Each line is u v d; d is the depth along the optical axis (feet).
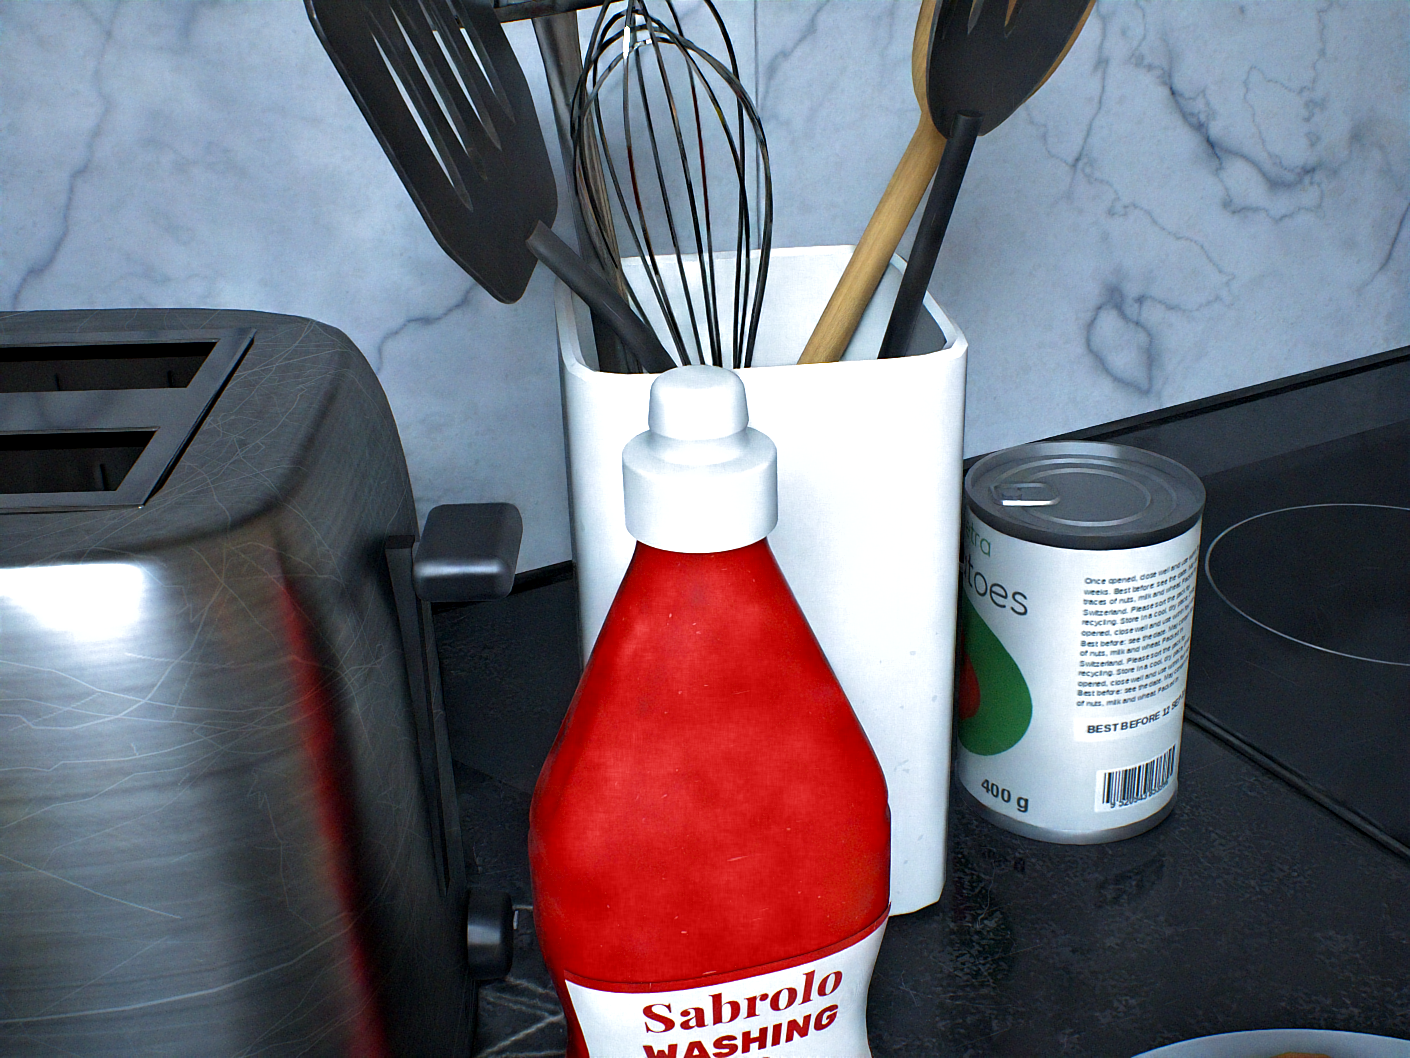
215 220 2.161
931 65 1.542
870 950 1.302
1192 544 1.857
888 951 1.795
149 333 1.450
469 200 1.438
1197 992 1.728
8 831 1.133
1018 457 2.003
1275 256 3.031
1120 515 1.868
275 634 1.151
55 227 2.077
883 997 1.733
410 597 1.357
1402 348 3.254
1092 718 1.883
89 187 2.079
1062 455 2.012
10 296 2.080
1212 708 2.159
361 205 2.241
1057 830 1.946
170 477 1.194
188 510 1.148
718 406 1.132
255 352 1.411
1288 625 2.337
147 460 1.215
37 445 1.273
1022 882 1.890
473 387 2.404
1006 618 1.877
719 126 2.441
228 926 1.187
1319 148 2.991
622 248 2.437
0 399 1.325
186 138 2.111
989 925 1.827
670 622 1.169
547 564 2.558
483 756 2.136
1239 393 3.088
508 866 1.938
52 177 2.056
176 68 2.078
